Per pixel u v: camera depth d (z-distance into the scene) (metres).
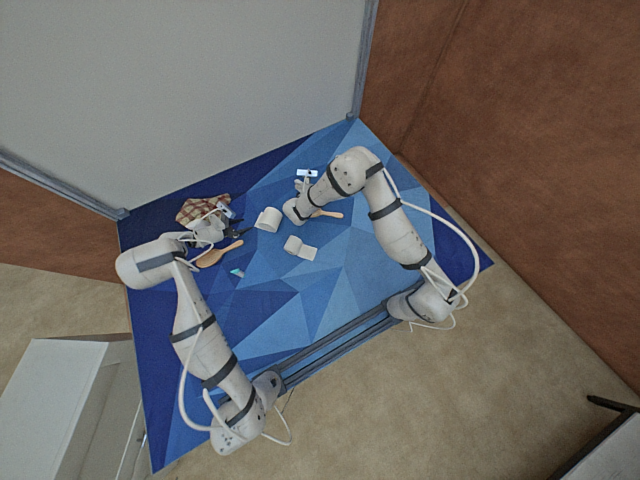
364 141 1.215
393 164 1.137
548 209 1.228
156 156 0.946
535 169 1.194
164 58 0.700
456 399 1.310
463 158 1.542
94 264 1.388
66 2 0.536
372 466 1.209
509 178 1.333
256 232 1.016
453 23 1.205
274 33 0.784
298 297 0.883
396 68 1.267
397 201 0.471
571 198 1.116
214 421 0.444
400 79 1.352
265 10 0.721
